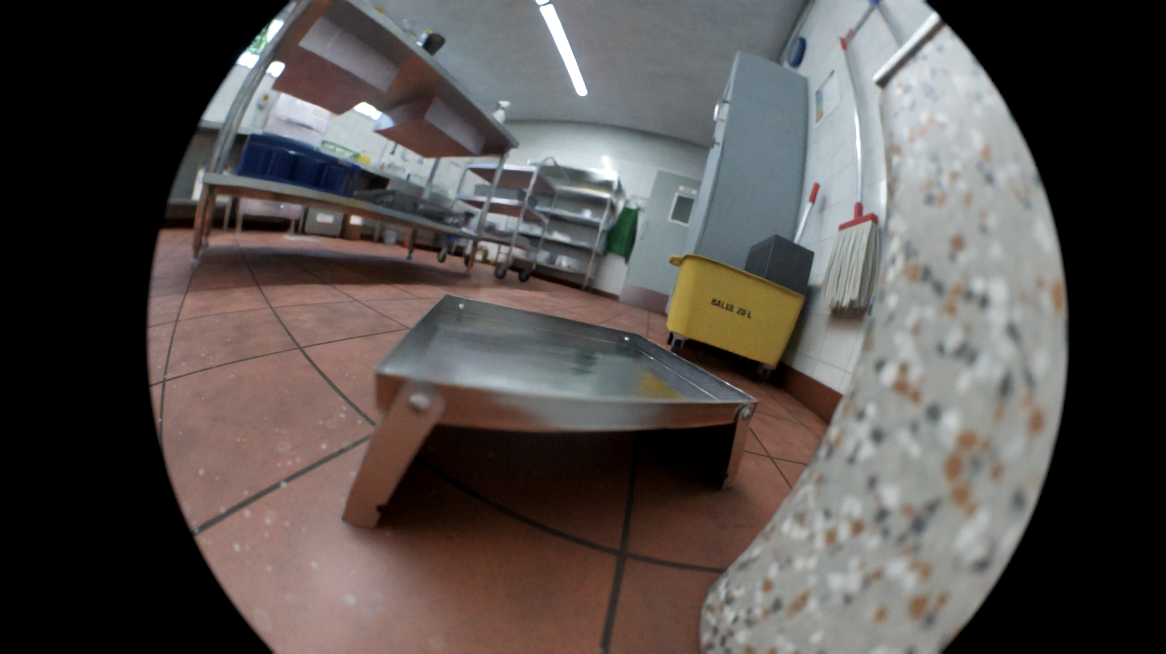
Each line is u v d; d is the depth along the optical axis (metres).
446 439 0.180
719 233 1.062
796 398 0.722
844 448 0.064
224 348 0.077
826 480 0.066
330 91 0.354
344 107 0.506
